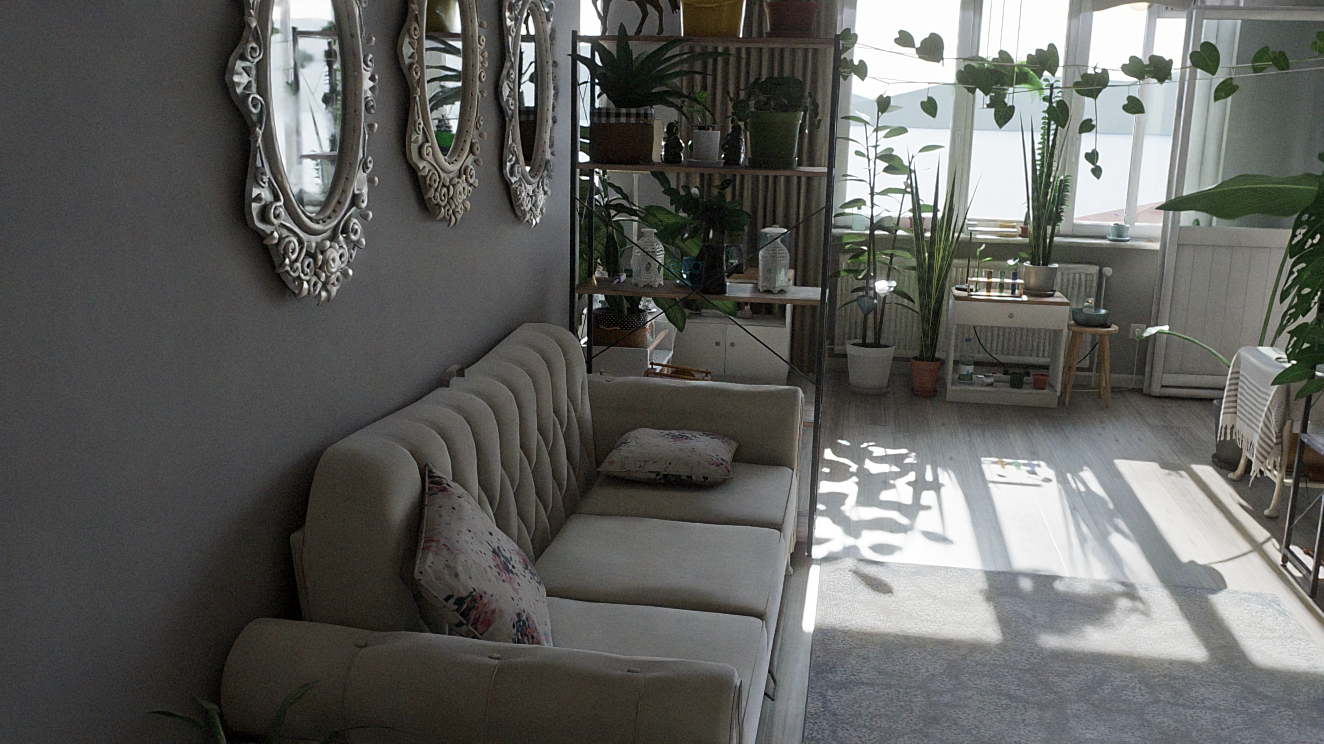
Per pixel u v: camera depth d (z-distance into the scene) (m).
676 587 2.950
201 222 2.031
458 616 2.281
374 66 2.701
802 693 3.362
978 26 6.989
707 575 3.028
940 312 6.732
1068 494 5.161
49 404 1.673
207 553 2.114
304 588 2.347
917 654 3.596
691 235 4.384
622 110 4.191
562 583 2.961
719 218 4.299
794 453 4.019
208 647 2.137
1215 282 6.757
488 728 2.032
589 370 4.672
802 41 4.004
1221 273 6.743
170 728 2.029
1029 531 4.697
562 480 3.635
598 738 2.000
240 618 2.245
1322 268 4.032
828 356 7.474
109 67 1.761
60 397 1.696
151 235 1.890
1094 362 7.126
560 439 3.617
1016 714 3.254
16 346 1.600
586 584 2.968
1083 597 4.047
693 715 1.982
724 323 6.824
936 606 3.945
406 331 2.991
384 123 2.777
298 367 2.419
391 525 2.366
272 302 2.295
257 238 2.223
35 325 1.635
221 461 2.143
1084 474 5.451
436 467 2.617
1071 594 4.070
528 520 3.286
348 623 2.346
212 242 2.069
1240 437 5.215
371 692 2.067
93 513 1.786
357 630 2.197
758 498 3.630
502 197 3.722
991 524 4.766
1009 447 5.856
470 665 2.075
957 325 7.176
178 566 2.024
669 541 3.266
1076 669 3.524
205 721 2.142
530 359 3.484
